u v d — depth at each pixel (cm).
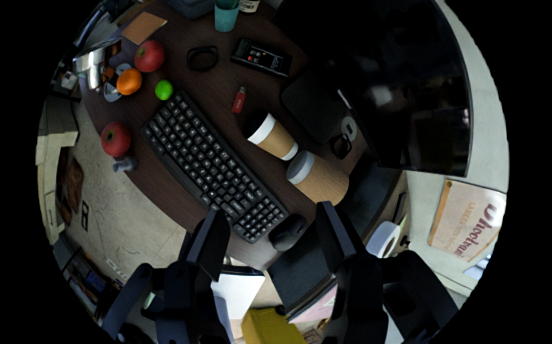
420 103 11.4
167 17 16.2
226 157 25.5
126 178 72.6
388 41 8.8
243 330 117.3
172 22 17.4
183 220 26.1
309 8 11.2
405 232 52.9
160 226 86.3
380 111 18.5
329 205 6.9
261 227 30.6
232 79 25.8
